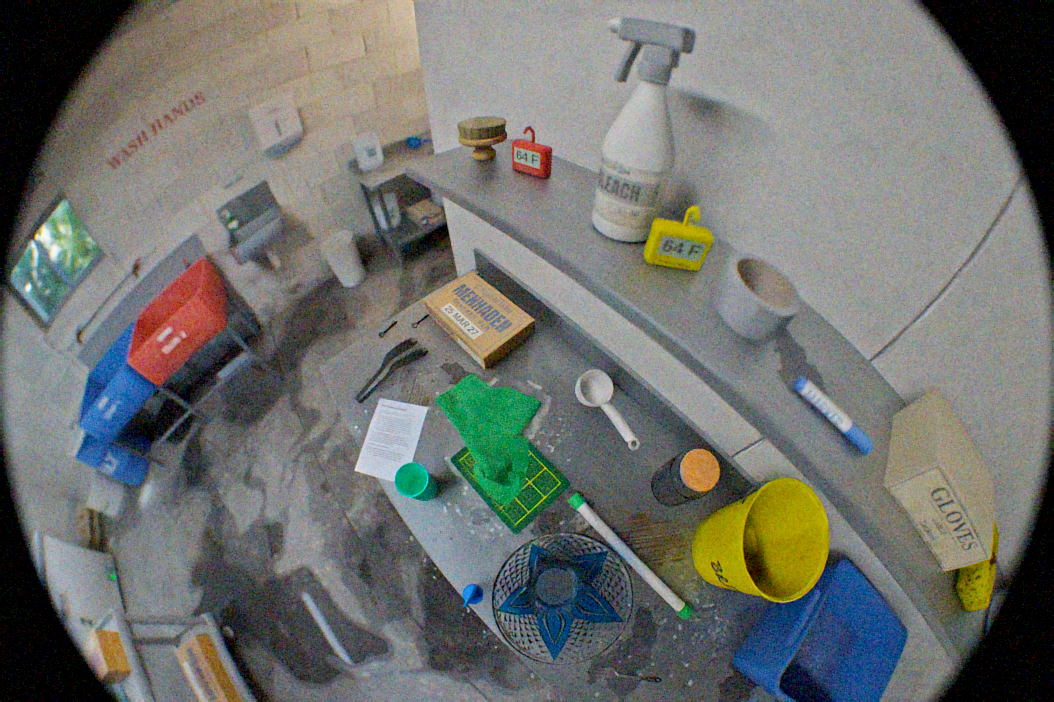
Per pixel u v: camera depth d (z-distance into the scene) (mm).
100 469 858
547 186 464
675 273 352
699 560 553
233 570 1112
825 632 404
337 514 1396
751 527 609
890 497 184
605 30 297
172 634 708
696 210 282
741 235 373
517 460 720
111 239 748
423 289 2275
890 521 170
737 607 507
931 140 90
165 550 1037
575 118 455
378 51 1359
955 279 134
